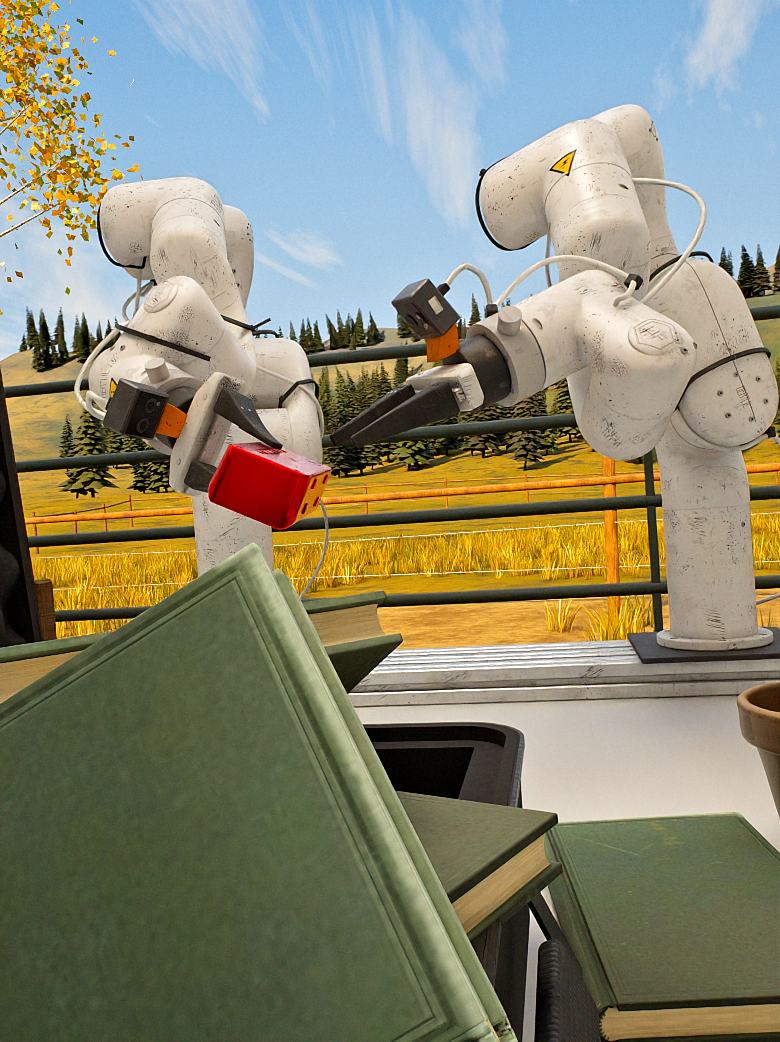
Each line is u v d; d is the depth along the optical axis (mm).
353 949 180
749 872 485
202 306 875
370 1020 173
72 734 223
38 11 12752
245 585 226
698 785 691
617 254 804
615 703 972
